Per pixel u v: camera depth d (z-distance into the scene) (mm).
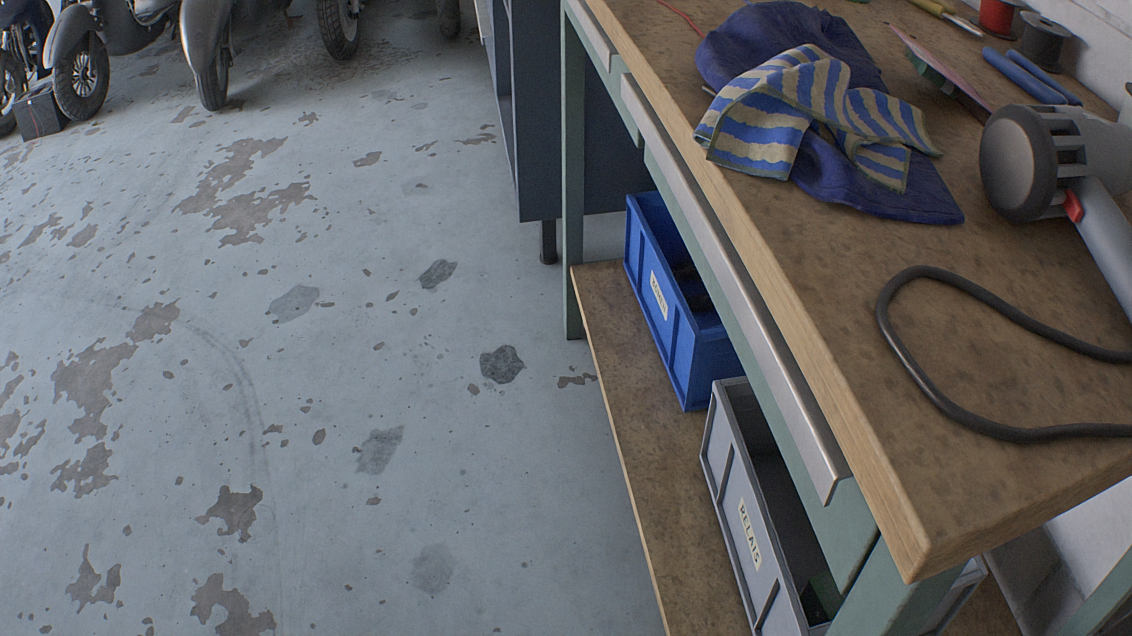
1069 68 702
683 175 534
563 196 1425
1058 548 787
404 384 1522
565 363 1571
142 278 1816
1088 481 265
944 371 320
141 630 1025
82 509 1206
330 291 1763
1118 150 393
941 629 817
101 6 2701
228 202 2113
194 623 1054
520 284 1779
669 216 1421
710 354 1126
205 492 1276
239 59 3154
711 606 917
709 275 589
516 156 1500
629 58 660
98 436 1362
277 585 1135
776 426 472
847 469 325
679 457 1119
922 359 327
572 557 1206
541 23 1335
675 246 1469
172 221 2043
